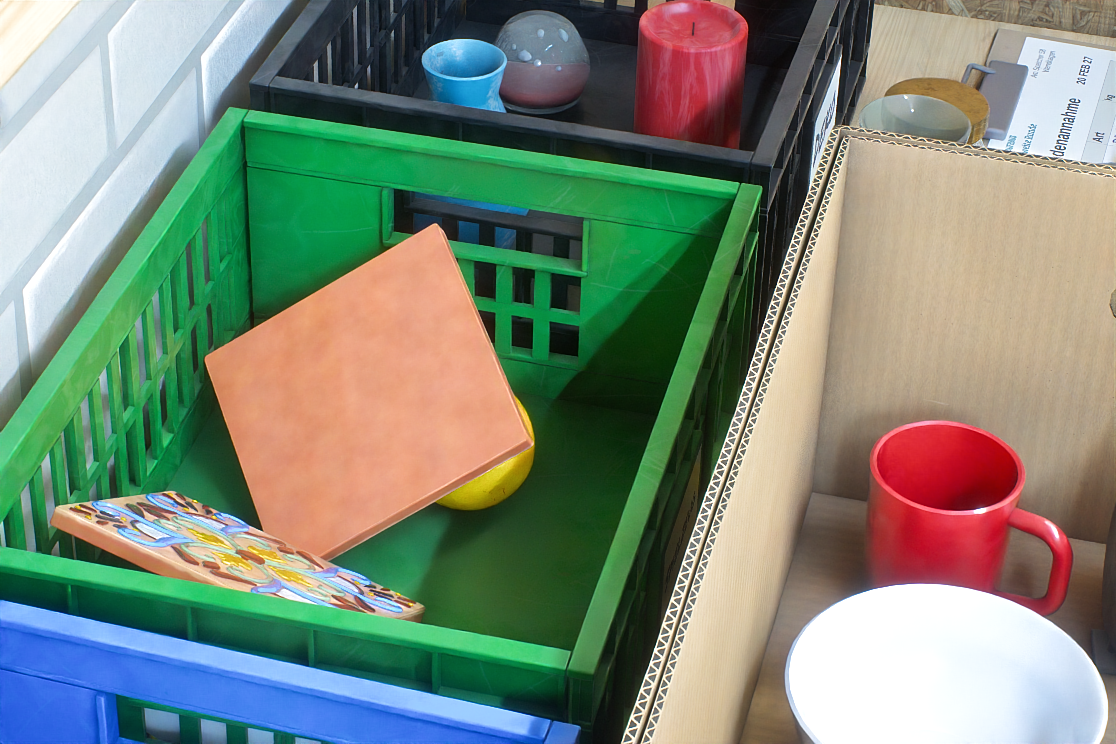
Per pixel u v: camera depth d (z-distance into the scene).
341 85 1.610
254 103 1.475
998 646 1.275
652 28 1.625
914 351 1.368
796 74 1.491
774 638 1.337
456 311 1.376
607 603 1.109
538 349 1.477
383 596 1.306
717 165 1.424
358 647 1.105
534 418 1.478
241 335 1.425
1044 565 1.390
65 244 1.338
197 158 1.398
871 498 1.315
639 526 1.152
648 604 1.244
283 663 1.073
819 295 1.281
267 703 1.079
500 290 1.460
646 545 1.186
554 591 1.355
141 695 1.098
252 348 1.419
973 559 1.302
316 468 1.368
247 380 1.411
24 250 1.286
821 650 1.257
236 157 1.443
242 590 1.199
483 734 1.054
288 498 1.367
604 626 1.097
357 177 1.440
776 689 1.305
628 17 1.828
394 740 1.070
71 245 1.345
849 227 1.336
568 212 1.420
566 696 1.092
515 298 1.510
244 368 1.415
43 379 1.231
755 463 1.131
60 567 1.119
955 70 1.852
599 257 1.431
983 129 1.603
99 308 1.280
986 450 1.338
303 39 1.512
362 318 1.398
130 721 1.165
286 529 1.359
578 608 1.345
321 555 1.344
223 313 1.488
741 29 1.618
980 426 1.384
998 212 1.309
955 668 1.284
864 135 1.310
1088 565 1.391
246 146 1.446
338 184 1.446
